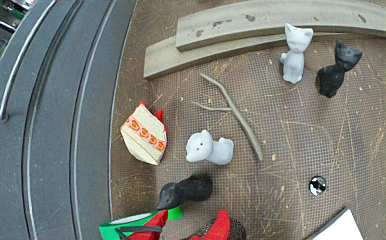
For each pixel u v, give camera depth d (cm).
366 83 16.5
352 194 14.9
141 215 27.6
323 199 17.4
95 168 33.3
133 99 38.0
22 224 13.6
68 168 26.7
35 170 19.7
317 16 18.8
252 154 24.3
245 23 24.8
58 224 20.6
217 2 34.4
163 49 34.6
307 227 17.3
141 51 41.4
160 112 31.8
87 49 33.6
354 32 16.2
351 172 16.0
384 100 14.0
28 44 16.3
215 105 28.8
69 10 26.6
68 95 28.8
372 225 10.6
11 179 14.6
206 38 27.6
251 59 27.6
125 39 47.5
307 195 18.8
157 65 34.1
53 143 24.4
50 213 20.0
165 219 14.3
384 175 12.0
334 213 15.7
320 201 17.5
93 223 28.5
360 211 13.1
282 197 20.6
